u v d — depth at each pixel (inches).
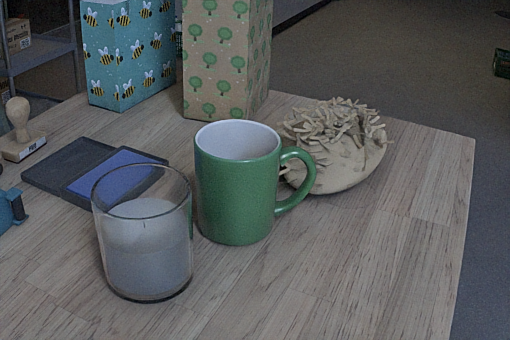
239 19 23.41
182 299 15.83
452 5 238.58
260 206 17.45
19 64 77.27
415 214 20.33
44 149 23.77
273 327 14.98
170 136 25.35
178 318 15.12
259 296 16.11
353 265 17.55
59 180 21.24
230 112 26.14
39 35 92.49
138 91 28.35
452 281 16.84
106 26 25.04
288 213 20.12
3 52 73.94
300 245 18.43
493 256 71.24
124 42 25.93
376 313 15.55
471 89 132.62
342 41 163.31
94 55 26.42
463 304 62.63
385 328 14.99
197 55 25.04
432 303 15.92
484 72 147.01
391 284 16.72
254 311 15.53
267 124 26.94
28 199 20.08
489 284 65.90
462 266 69.31
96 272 16.64
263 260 17.65
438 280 16.89
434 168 23.68
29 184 21.05
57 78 126.60
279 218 19.82
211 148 18.78
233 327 14.92
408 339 14.58
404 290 16.47
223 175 16.48
